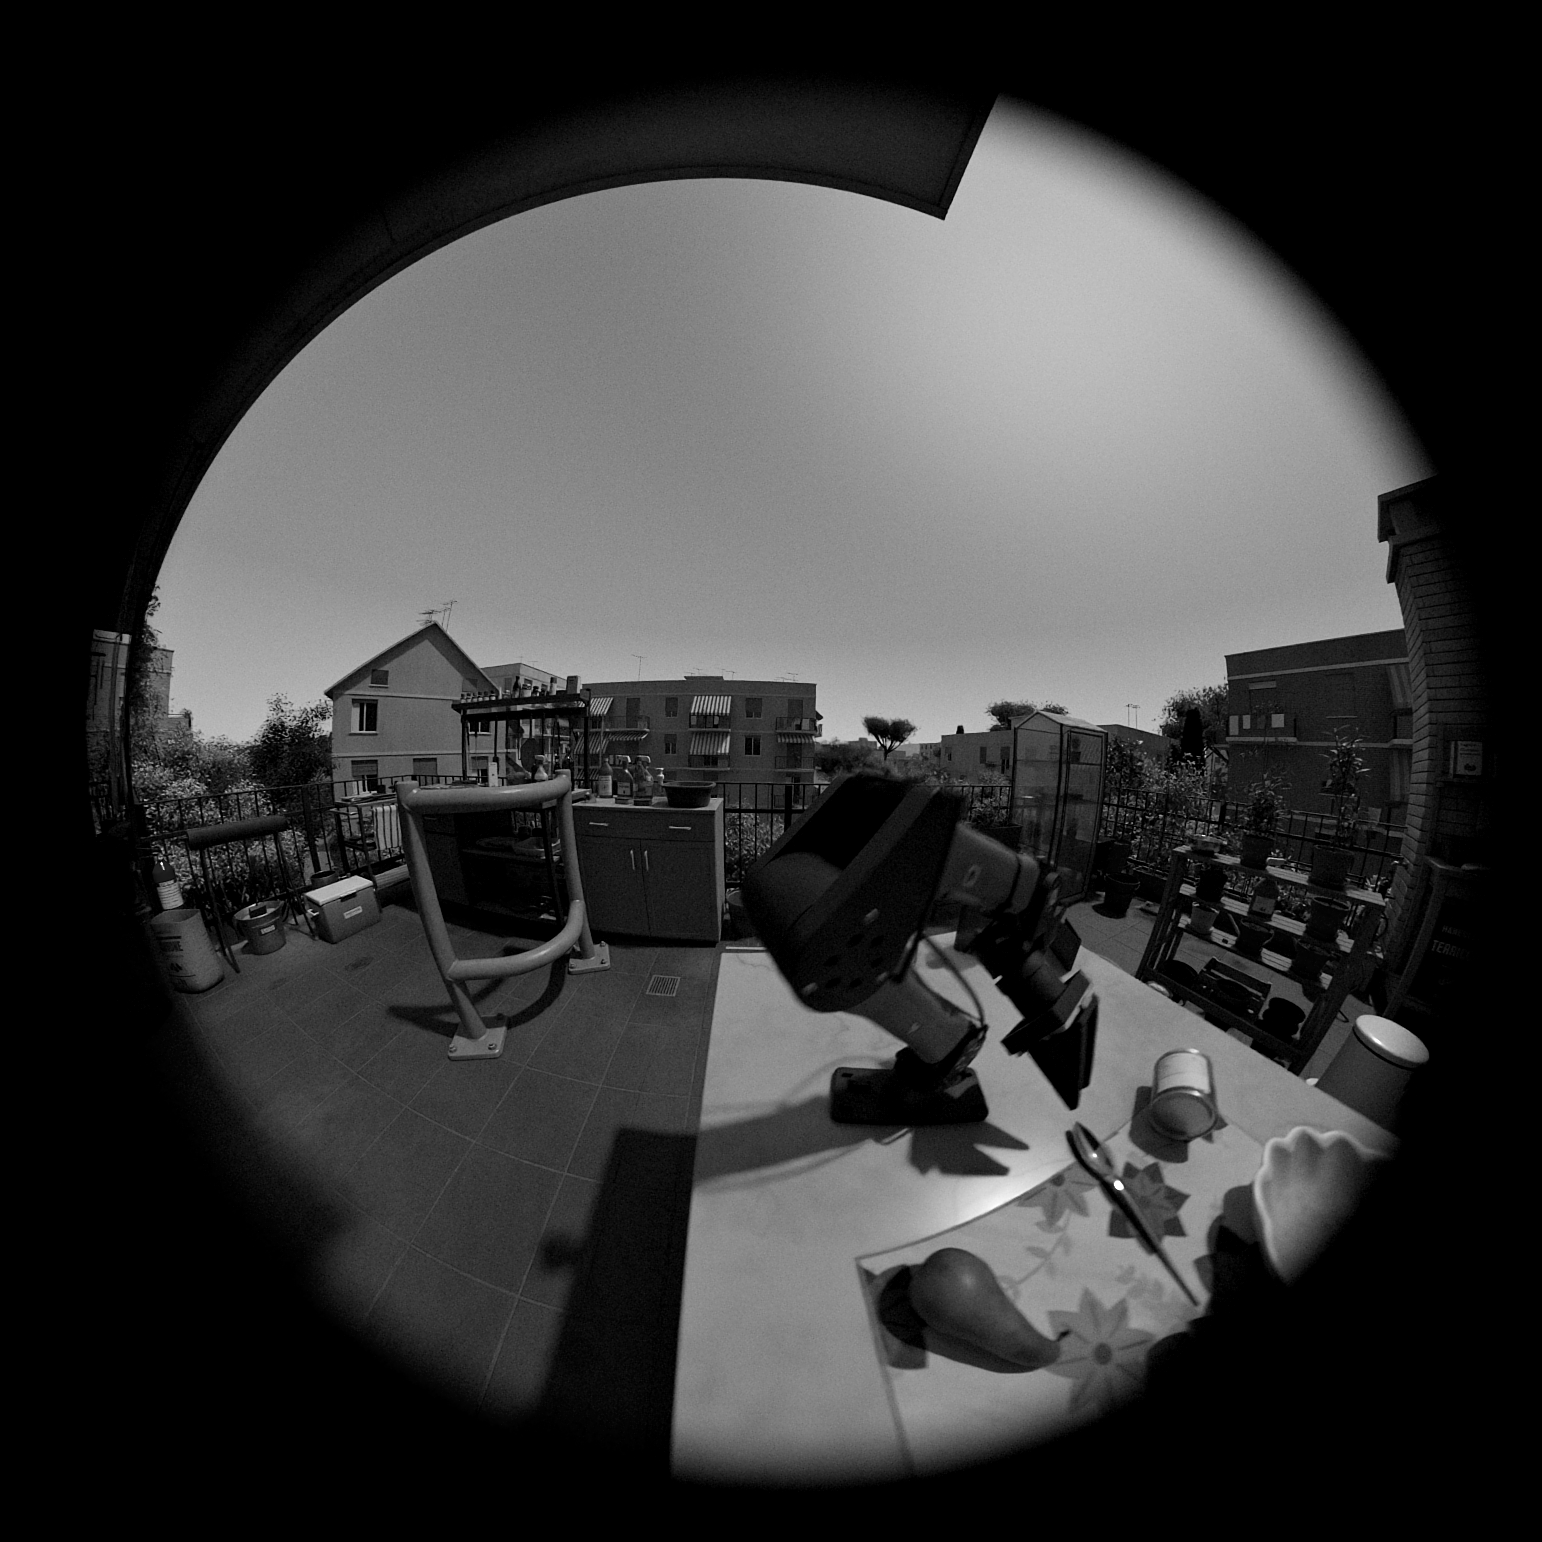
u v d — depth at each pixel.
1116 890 1.590
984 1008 0.370
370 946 0.762
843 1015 0.398
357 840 1.036
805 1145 0.193
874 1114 0.221
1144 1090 0.136
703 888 1.624
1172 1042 0.170
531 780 1.700
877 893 0.122
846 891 0.119
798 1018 0.393
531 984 1.047
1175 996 0.642
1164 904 0.800
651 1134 0.538
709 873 1.618
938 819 0.132
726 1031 0.359
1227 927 0.886
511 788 0.809
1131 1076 0.162
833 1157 0.178
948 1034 0.195
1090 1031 0.163
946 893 0.176
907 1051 0.256
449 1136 0.275
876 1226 0.104
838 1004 0.121
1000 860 0.188
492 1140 0.336
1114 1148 0.096
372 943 0.788
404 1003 0.605
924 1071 0.225
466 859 1.346
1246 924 0.518
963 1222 0.091
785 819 2.100
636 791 1.718
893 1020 0.164
